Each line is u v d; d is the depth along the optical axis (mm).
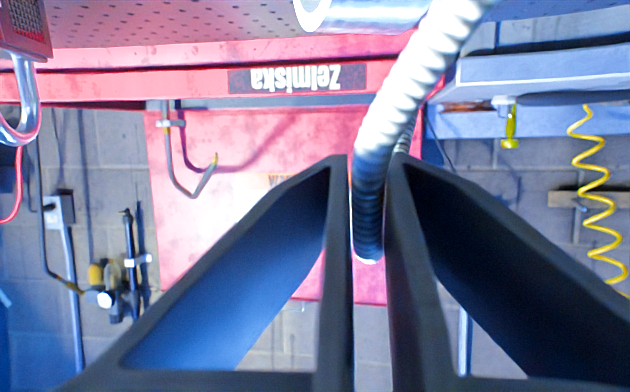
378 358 1317
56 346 1569
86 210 1448
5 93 693
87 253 1476
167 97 638
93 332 1527
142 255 1419
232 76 611
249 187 1230
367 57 580
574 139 1103
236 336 63
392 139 52
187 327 51
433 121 1129
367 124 52
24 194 1486
